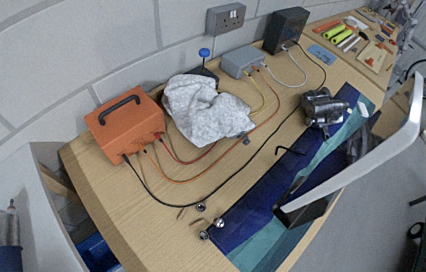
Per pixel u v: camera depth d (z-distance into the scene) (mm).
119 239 388
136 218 419
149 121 452
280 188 490
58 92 382
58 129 447
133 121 434
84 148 496
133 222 413
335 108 597
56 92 378
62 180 537
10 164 351
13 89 289
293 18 676
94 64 409
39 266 256
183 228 420
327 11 1195
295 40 852
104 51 405
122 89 530
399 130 129
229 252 399
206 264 382
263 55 695
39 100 354
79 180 447
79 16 303
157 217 426
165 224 420
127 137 431
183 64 641
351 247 1084
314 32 1039
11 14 202
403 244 1082
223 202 461
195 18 524
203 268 377
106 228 397
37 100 350
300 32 822
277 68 763
